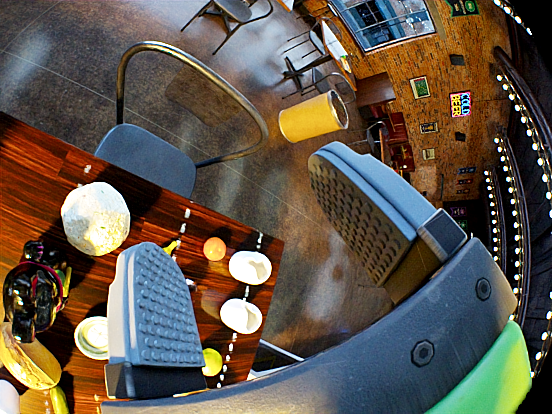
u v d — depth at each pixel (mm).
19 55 605
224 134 1672
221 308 490
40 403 172
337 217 76
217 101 511
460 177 5882
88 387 261
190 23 1466
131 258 67
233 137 1732
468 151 4472
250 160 1844
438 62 2683
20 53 606
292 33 2702
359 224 60
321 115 1770
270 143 2037
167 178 708
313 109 1806
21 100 702
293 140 2225
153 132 1290
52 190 277
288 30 2630
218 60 1664
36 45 674
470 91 2630
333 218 79
